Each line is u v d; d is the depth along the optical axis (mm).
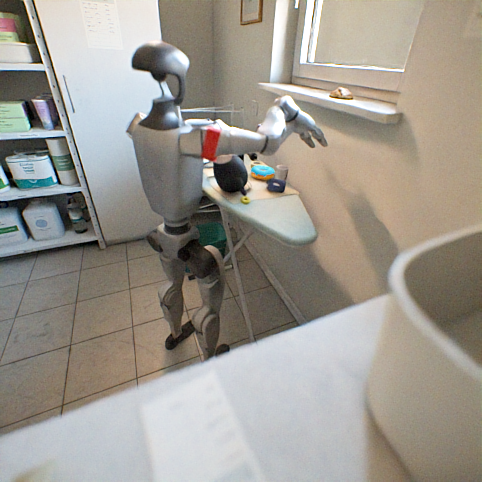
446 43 641
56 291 1677
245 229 2152
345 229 1079
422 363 245
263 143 720
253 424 345
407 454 298
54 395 1179
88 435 329
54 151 1656
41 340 1396
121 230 2006
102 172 1752
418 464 284
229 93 1954
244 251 2089
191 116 2274
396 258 880
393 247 883
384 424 326
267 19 1327
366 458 320
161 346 1393
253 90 1599
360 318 493
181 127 726
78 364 1298
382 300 532
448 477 252
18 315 1519
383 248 922
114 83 1539
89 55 1434
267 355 425
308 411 360
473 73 603
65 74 1434
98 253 2001
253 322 1539
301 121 874
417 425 272
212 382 385
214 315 1106
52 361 1305
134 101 1622
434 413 248
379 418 334
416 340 248
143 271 1857
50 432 330
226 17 1768
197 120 1441
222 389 378
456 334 465
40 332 1434
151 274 1836
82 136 1607
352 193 1009
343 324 480
